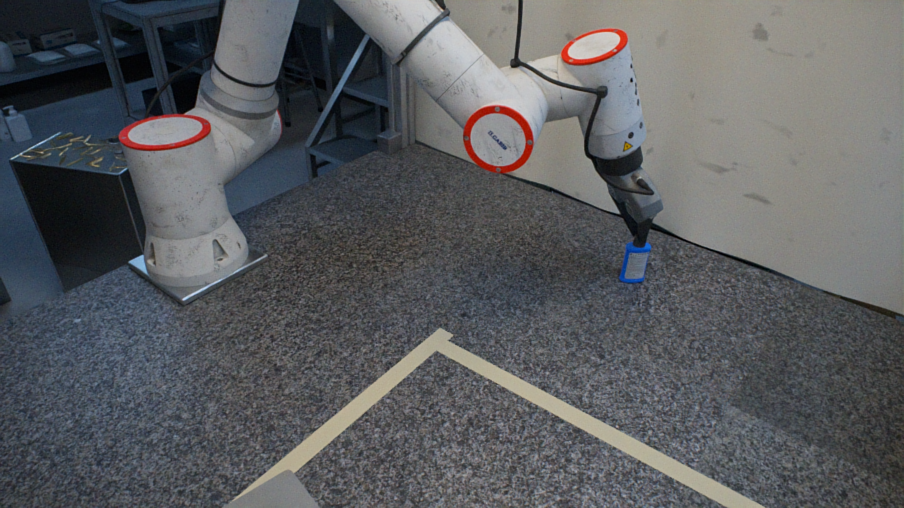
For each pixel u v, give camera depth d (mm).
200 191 873
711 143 988
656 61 992
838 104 855
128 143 824
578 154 1150
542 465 694
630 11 975
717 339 875
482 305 922
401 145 1351
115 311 887
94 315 878
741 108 939
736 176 989
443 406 760
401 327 877
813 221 942
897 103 813
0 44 3090
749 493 671
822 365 837
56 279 2089
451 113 708
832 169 894
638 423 747
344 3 668
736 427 746
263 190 2630
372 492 659
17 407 738
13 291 2030
